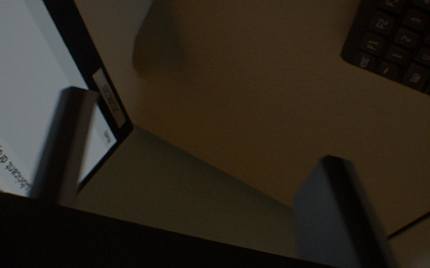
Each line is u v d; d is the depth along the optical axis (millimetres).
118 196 800
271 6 503
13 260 87
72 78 468
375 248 138
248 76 604
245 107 655
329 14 478
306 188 174
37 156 471
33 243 91
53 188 118
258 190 835
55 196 116
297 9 491
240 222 812
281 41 535
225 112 684
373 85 524
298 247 167
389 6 406
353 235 142
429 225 674
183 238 103
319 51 521
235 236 802
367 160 626
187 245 102
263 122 663
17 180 462
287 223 822
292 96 597
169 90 703
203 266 99
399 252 766
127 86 743
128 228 100
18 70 417
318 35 505
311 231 162
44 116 459
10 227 92
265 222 817
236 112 673
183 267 98
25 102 436
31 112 445
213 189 825
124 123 552
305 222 168
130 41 654
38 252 90
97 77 493
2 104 418
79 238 95
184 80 668
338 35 493
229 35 563
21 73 421
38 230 93
